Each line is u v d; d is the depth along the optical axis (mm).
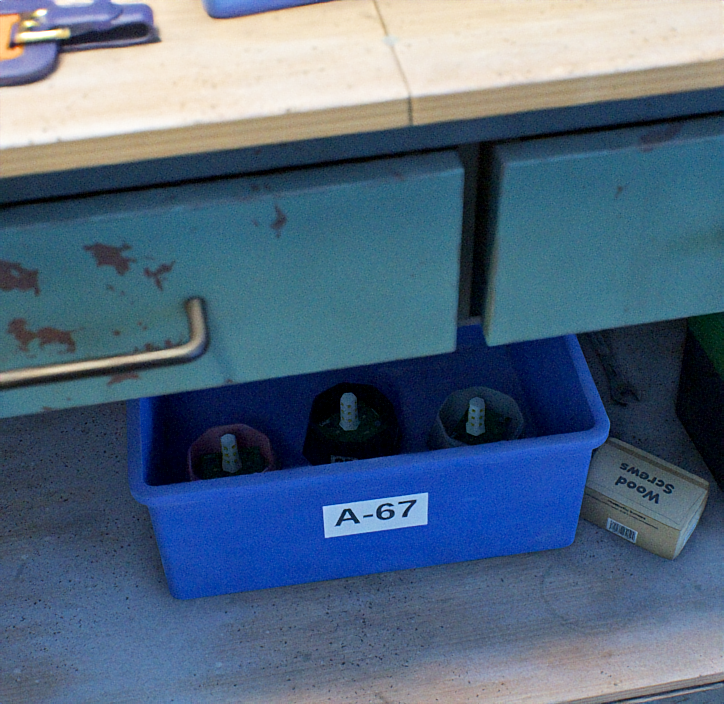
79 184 575
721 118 614
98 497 1204
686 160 610
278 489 1004
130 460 1016
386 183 585
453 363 1316
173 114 530
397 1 593
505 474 1053
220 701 1048
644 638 1082
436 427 1194
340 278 623
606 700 1056
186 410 1277
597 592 1116
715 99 609
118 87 546
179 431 1257
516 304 660
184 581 1095
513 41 566
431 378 1302
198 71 553
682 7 584
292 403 1281
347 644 1084
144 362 586
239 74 551
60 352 623
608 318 681
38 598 1124
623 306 676
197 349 591
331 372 1311
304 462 1225
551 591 1118
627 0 589
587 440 1021
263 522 1050
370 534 1086
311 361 661
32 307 599
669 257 656
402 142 592
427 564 1134
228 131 534
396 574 1134
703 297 683
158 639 1091
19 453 1246
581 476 1072
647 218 633
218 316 626
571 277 653
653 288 670
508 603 1110
